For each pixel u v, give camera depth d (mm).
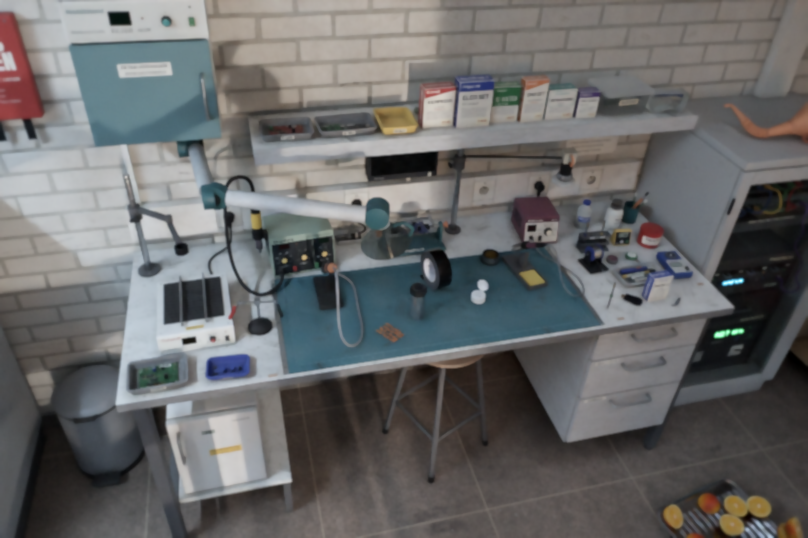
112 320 2387
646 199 2583
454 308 2061
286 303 2047
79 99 1902
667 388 2357
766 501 2358
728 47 2361
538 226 2340
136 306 2012
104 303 2336
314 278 2129
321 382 2842
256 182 2203
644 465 2576
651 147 2511
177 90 1740
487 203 2449
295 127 1979
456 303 2082
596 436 2427
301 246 2134
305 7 1908
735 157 2090
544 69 2225
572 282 2191
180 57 1692
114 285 2302
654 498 2458
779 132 2163
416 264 2238
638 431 2711
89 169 2033
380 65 2069
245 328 1953
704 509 2364
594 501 2437
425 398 2807
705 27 2289
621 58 2277
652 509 2420
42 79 1842
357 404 2765
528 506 2409
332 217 1714
